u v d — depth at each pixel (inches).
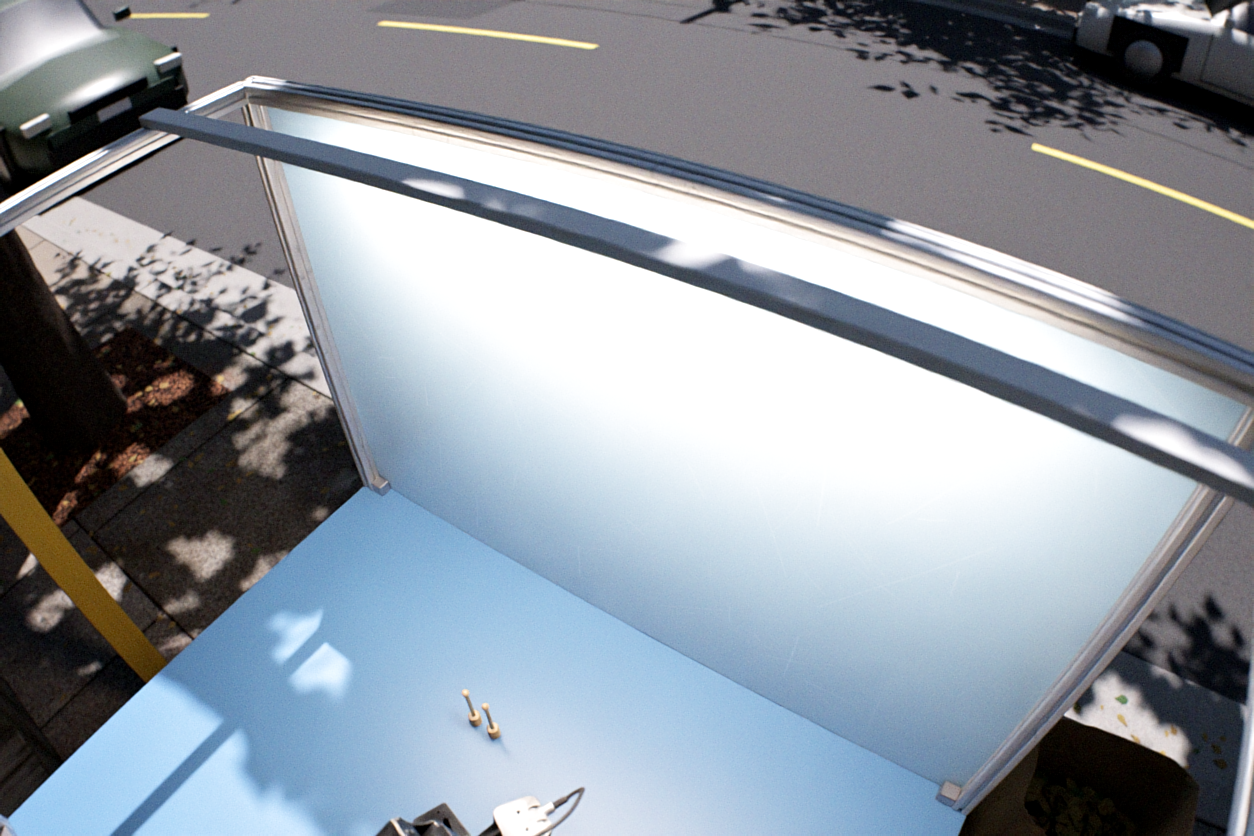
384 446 60.19
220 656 52.82
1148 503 25.37
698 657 51.86
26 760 64.92
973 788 40.87
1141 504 25.58
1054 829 54.45
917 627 37.17
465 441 51.92
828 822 43.68
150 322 141.95
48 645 88.53
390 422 56.93
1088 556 28.43
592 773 46.73
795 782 45.72
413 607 56.04
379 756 47.57
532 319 39.89
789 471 35.85
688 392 36.56
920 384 28.69
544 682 51.51
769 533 39.46
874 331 19.76
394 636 54.24
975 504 30.49
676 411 37.87
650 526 45.33
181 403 123.04
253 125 41.67
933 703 40.13
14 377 103.58
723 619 47.05
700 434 37.89
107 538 102.00
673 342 35.11
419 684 51.45
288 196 45.90
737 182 27.48
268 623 54.98
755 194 26.67
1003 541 30.71
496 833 26.51
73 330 109.07
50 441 113.80
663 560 46.80
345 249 46.15
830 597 39.75
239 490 108.51
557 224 24.13
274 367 129.52
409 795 45.67
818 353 30.73
